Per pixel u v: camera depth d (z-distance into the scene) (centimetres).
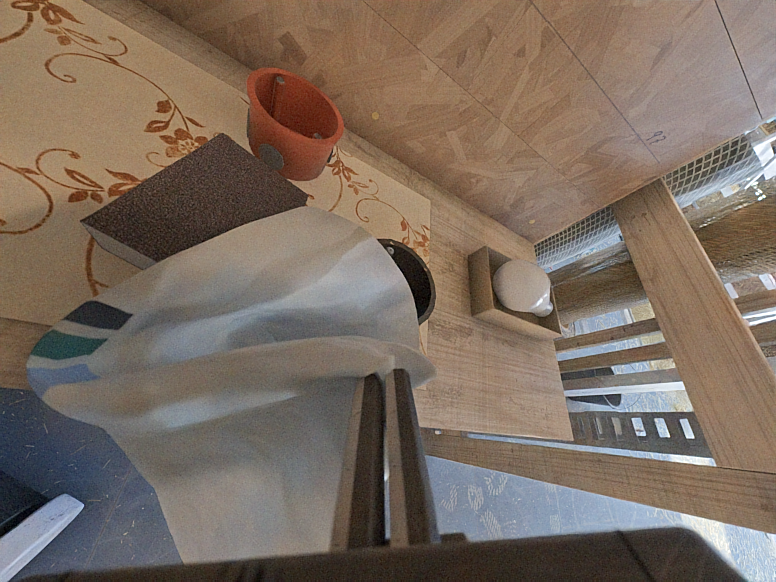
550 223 39.6
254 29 22.4
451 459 51.4
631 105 25.1
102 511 59.4
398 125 28.5
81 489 59.0
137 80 18.7
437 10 20.4
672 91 23.8
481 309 27.8
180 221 14.5
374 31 21.8
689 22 19.9
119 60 18.5
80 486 59.1
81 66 17.1
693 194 39.2
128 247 13.0
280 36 22.6
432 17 20.8
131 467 64.0
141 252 13.1
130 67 18.8
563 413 31.5
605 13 19.8
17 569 49.8
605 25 20.4
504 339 30.6
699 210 35.4
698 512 24.5
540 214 38.2
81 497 58.6
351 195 25.7
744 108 24.5
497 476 120.5
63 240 13.7
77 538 56.5
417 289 21.6
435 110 26.9
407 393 8.2
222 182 16.5
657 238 33.5
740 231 33.2
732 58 21.5
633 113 25.6
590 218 47.2
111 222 12.8
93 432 62.8
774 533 21.1
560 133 27.9
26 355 11.8
